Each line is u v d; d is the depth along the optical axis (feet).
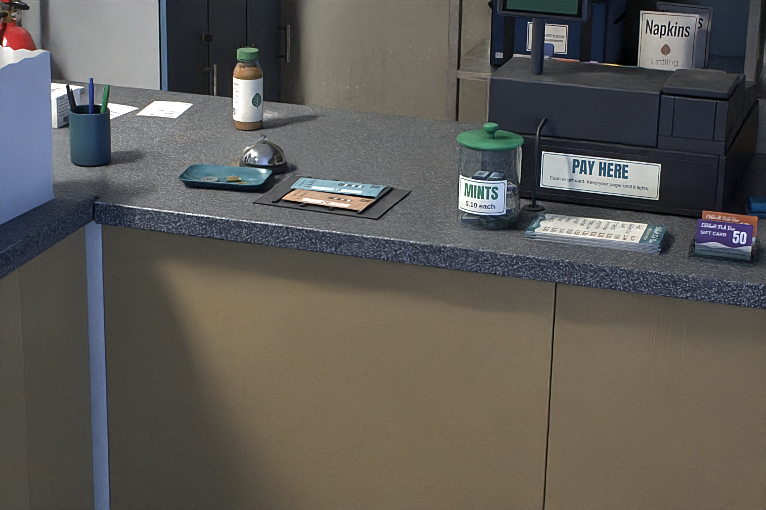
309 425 10.347
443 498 10.224
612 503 9.913
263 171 10.688
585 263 9.442
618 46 18.439
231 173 10.704
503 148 9.739
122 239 10.356
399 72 20.095
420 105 20.136
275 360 10.288
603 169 10.215
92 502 10.930
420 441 10.160
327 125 11.805
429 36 19.863
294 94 20.559
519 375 9.854
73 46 17.699
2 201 9.800
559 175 10.305
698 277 9.278
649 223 10.059
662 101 10.031
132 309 10.475
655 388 9.635
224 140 11.429
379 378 10.120
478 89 19.874
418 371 10.033
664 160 10.093
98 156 10.824
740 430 9.560
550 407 9.856
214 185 10.456
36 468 10.189
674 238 9.828
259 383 10.365
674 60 17.780
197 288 10.302
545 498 10.030
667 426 9.679
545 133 10.292
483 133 9.971
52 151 10.180
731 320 9.394
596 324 9.628
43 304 10.032
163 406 10.608
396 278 9.904
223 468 10.610
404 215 10.103
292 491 10.513
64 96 11.630
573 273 9.476
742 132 10.551
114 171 10.765
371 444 10.261
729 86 10.013
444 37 19.815
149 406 10.638
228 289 10.243
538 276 9.540
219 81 18.718
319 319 10.124
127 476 10.833
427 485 10.230
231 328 10.313
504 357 9.849
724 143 9.995
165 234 10.261
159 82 17.531
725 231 9.483
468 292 9.799
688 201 10.122
